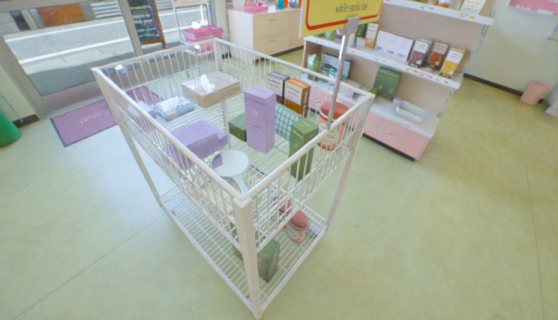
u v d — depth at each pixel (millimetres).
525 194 1441
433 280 992
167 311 845
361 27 1587
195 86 851
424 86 1577
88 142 1572
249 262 423
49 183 1265
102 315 809
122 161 1449
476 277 1004
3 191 1193
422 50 1279
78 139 1583
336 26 296
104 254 987
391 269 1027
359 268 1026
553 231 1217
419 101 1651
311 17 245
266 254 671
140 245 1037
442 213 1287
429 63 1387
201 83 873
